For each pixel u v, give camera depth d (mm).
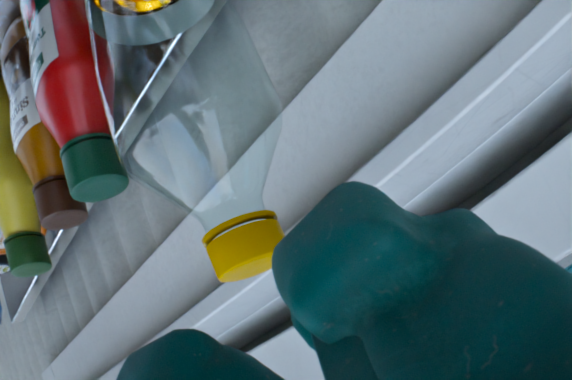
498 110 263
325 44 391
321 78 337
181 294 423
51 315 722
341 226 53
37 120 376
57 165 372
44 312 769
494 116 267
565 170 265
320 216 57
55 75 316
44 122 335
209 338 61
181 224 428
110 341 517
